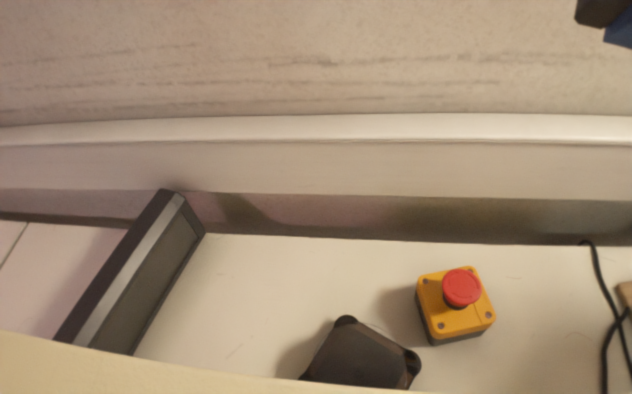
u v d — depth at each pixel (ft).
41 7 1.103
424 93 1.208
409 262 1.526
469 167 1.266
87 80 1.336
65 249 1.797
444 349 1.285
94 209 2.094
